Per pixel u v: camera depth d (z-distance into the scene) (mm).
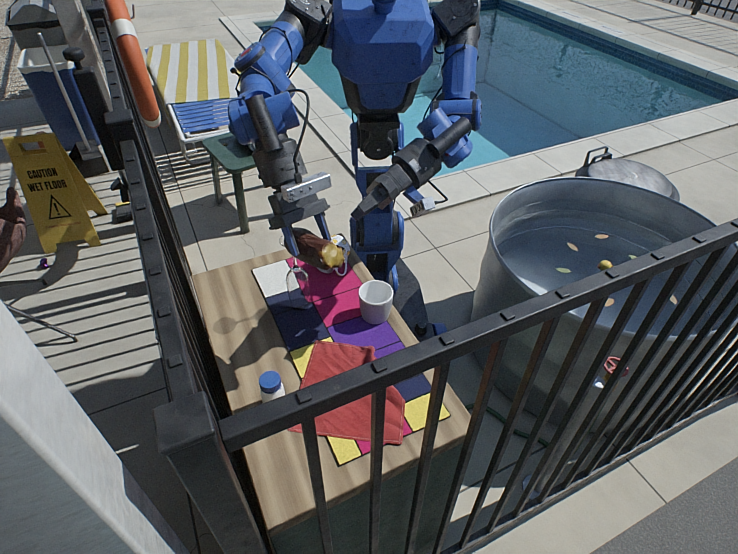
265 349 1138
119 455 1763
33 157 2368
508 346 1824
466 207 2986
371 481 818
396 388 1059
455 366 2085
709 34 5785
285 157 868
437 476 1087
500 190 3096
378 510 899
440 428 993
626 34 5657
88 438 434
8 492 348
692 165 3422
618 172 2398
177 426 486
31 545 398
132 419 1872
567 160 3402
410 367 609
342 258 935
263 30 5960
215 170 2810
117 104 1166
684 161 3463
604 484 1712
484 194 3058
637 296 821
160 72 3679
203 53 4013
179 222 2822
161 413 497
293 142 884
